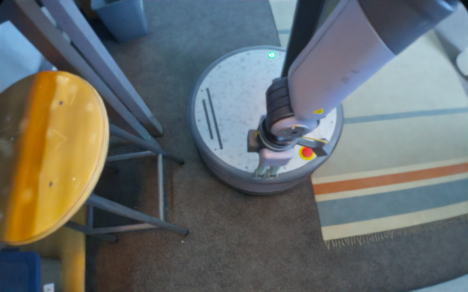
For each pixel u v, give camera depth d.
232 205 0.947
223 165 0.729
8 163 0.370
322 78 0.218
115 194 0.982
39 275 0.582
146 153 0.795
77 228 0.645
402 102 1.044
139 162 1.019
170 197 0.968
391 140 0.992
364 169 0.961
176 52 1.185
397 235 0.880
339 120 0.756
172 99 1.104
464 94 1.046
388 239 0.878
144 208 0.959
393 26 0.150
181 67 1.156
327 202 0.929
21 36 0.904
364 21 0.160
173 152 1.025
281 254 0.884
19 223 0.336
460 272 0.816
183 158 1.015
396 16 0.144
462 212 0.883
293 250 0.887
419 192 0.920
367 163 0.968
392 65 1.106
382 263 0.853
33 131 0.385
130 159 1.025
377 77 1.088
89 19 1.295
